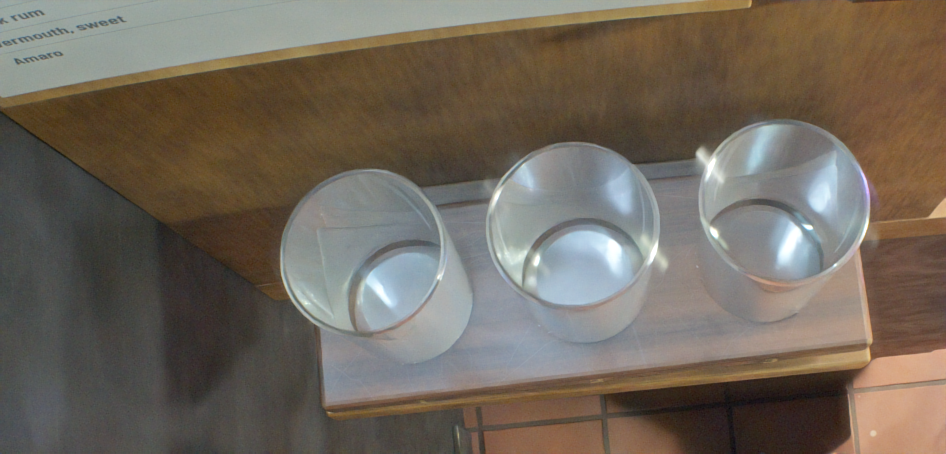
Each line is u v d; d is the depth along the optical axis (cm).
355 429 96.6
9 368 40.4
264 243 63.2
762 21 41.5
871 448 160.9
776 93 48.9
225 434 64.4
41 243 43.8
